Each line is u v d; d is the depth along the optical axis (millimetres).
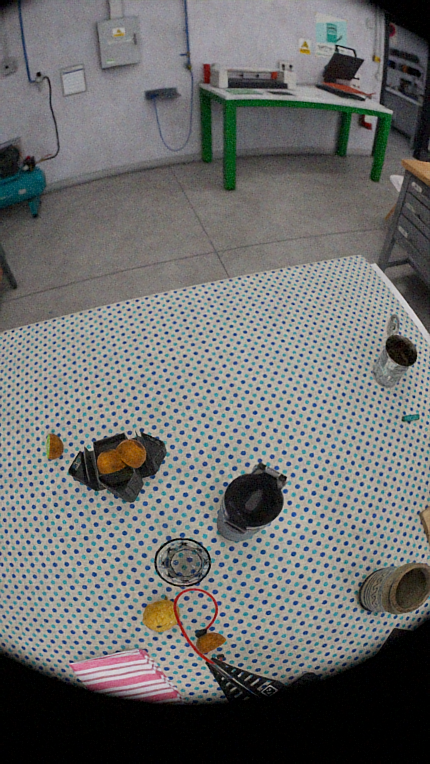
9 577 484
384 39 2217
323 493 600
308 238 2371
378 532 524
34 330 909
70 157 2898
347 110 2359
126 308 942
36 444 694
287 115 3046
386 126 2513
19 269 2317
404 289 2018
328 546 525
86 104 2524
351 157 3493
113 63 2176
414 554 469
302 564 509
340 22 2099
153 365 822
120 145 2959
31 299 2101
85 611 455
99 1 1697
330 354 815
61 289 2140
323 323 878
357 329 859
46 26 1749
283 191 2832
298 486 617
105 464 562
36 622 420
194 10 1968
